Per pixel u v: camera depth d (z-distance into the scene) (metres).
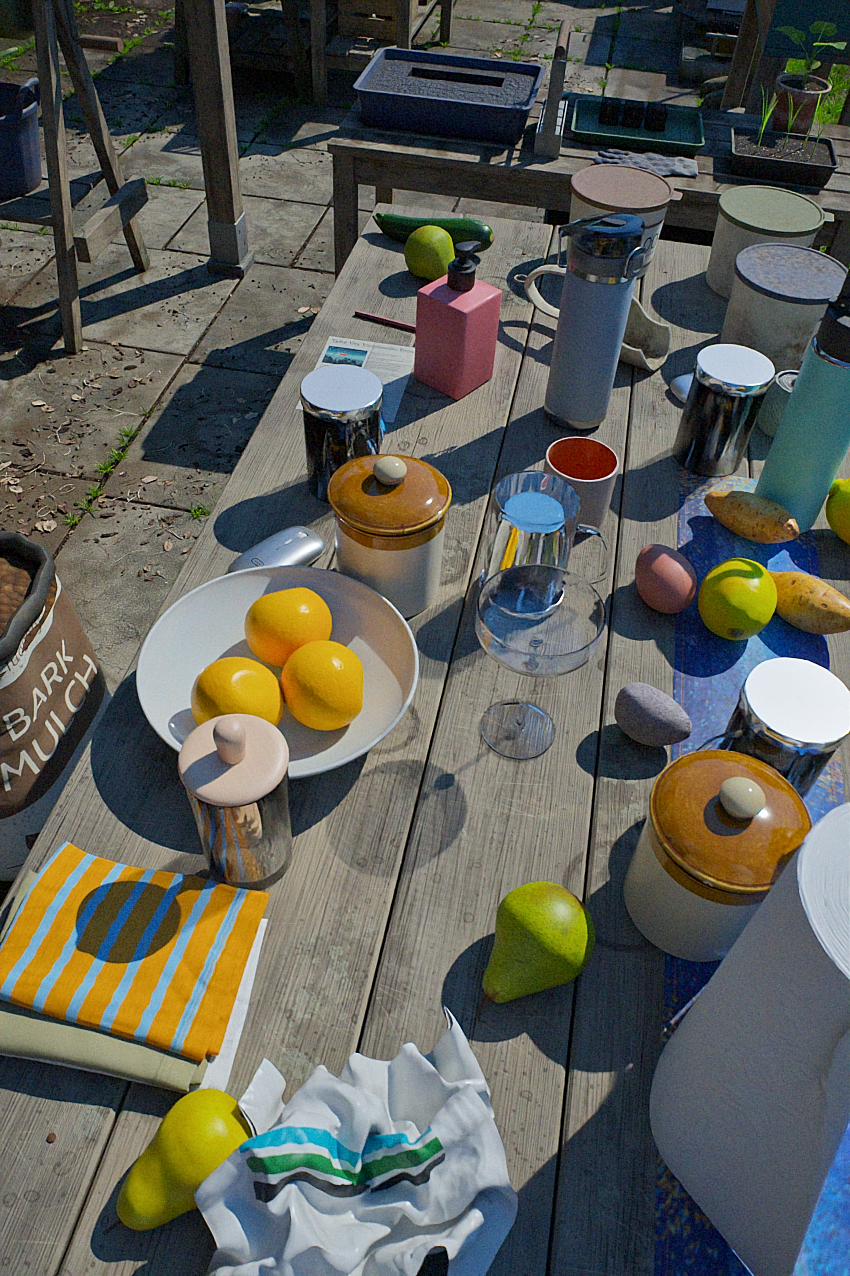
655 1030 0.720
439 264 1.421
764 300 1.259
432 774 0.865
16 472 2.334
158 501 2.283
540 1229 0.629
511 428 1.220
